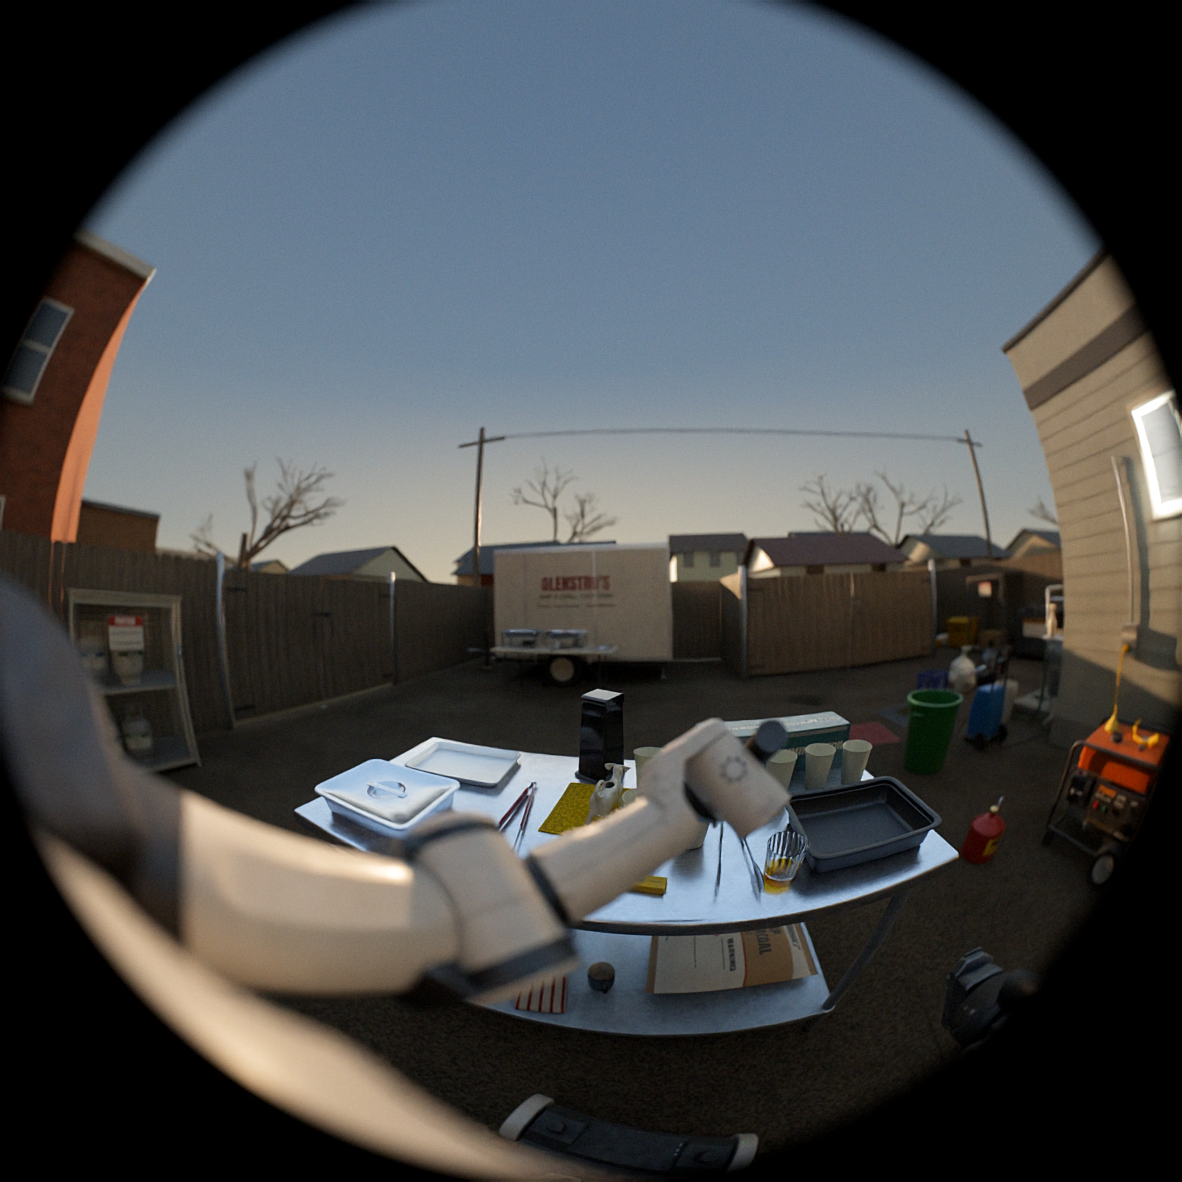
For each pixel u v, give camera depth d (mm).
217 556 2379
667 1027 391
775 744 286
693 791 339
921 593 4818
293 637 3375
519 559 6205
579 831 229
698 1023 386
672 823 231
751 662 5488
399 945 87
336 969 55
